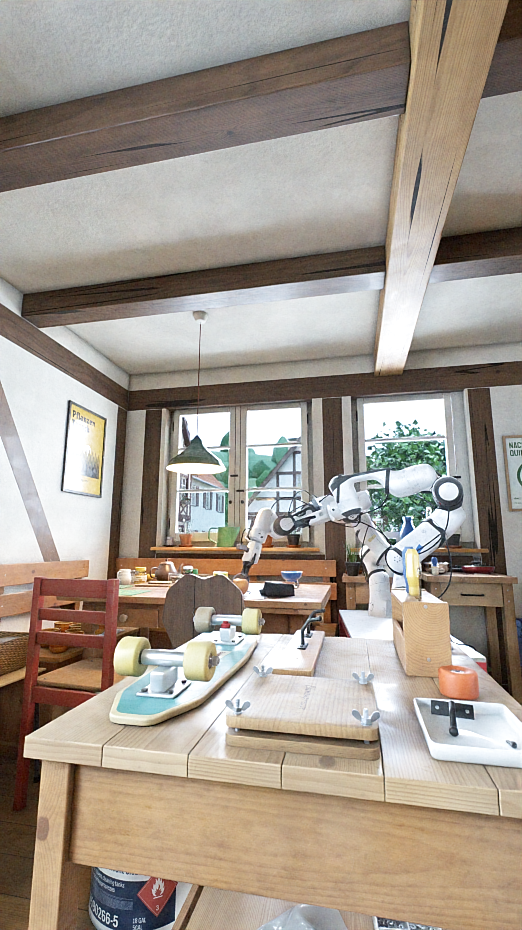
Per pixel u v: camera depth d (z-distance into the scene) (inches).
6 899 47.96
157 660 26.19
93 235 79.28
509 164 64.19
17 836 58.30
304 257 84.49
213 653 26.44
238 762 18.56
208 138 54.36
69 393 113.13
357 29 47.47
